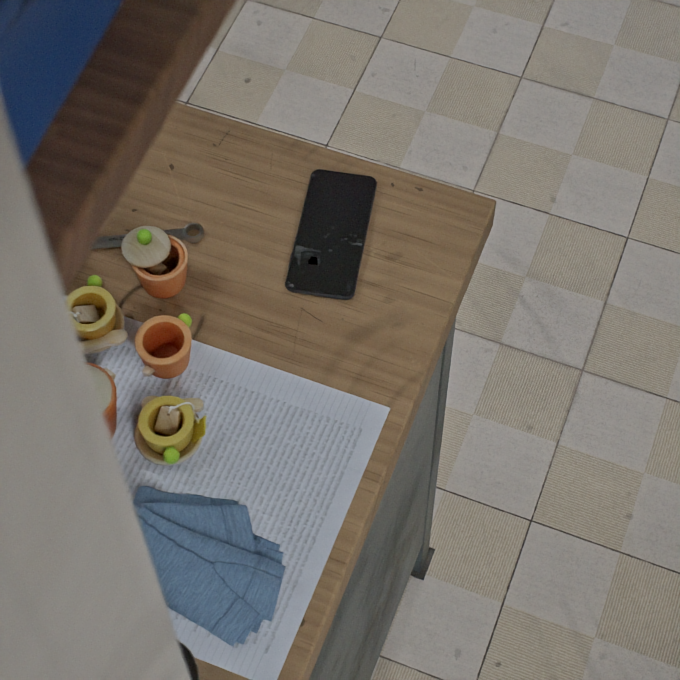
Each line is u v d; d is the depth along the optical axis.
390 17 2.837
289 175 1.485
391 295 1.402
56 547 0.396
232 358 1.365
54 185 0.497
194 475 1.298
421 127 2.682
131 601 0.485
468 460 2.303
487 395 2.368
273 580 1.222
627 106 2.703
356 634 1.654
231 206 1.464
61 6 0.486
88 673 0.463
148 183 1.482
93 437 0.397
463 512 2.254
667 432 2.326
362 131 2.679
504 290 2.480
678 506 2.254
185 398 1.323
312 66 2.769
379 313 1.391
